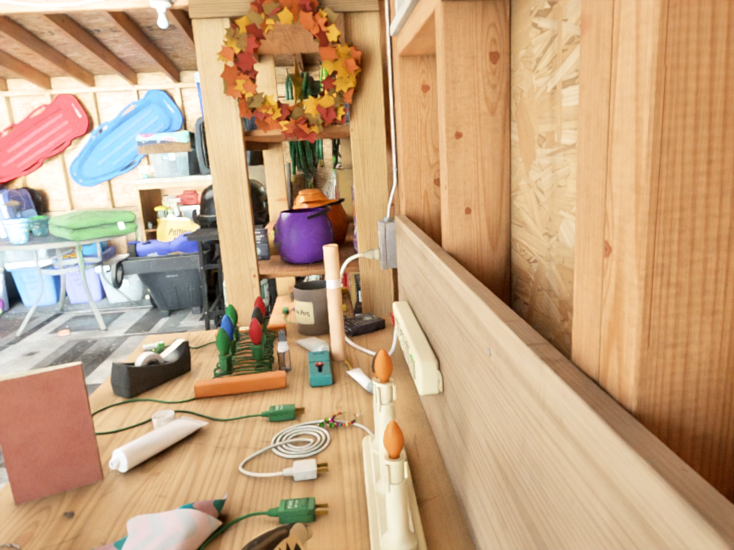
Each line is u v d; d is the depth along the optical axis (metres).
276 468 0.779
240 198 1.390
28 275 4.797
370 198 1.419
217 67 1.316
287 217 1.533
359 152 1.390
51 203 5.482
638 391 0.286
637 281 0.274
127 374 1.026
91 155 5.304
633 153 0.268
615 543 0.273
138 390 1.045
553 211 0.590
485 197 0.720
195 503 0.653
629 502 0.256
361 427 0.876
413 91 1.085
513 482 0.439
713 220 0.268
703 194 0.265
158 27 4.243
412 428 0.866
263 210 3.412
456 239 0.729
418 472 0.750
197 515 0.638
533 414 0.380
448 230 0.726
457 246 0.732
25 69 4.794
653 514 0.236
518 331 0.414
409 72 1.076
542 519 0.378
